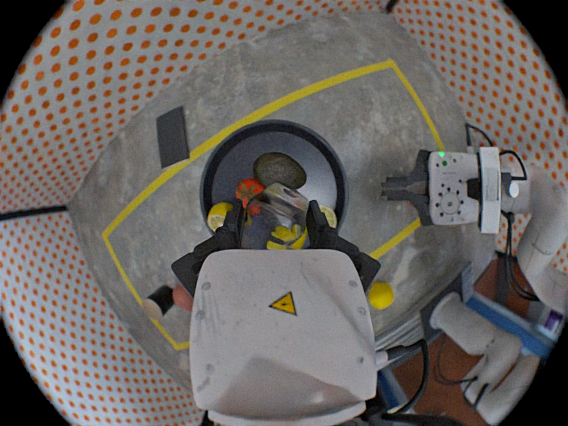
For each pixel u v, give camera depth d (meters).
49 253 0.242
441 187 0.186
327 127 0.370
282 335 0.071
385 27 0.334
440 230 0.392
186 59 0.307
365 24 0.335
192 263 0.121
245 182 0.338
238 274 0.099
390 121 0.367
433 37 0.264
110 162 0.370
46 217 0.262
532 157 0.154
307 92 0.361
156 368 0.418
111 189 0.377
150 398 0.289
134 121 0.361
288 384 0.052
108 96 0.236
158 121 0.352
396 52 0.345
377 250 0.394
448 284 0.377
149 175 0.376
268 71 0.356
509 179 0.091
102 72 0.171
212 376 0.053
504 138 0.241
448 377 0.645
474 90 0.264
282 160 0.311
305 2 0.263
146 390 0.305
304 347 0.066
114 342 0.337
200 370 0.055
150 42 0.197
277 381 0.053
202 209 0.346
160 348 0.426
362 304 0.088
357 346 0.068
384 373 1.029
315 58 0.352
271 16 0.288
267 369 0.057
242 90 0.360
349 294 0.092
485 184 0.112
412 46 0.339
